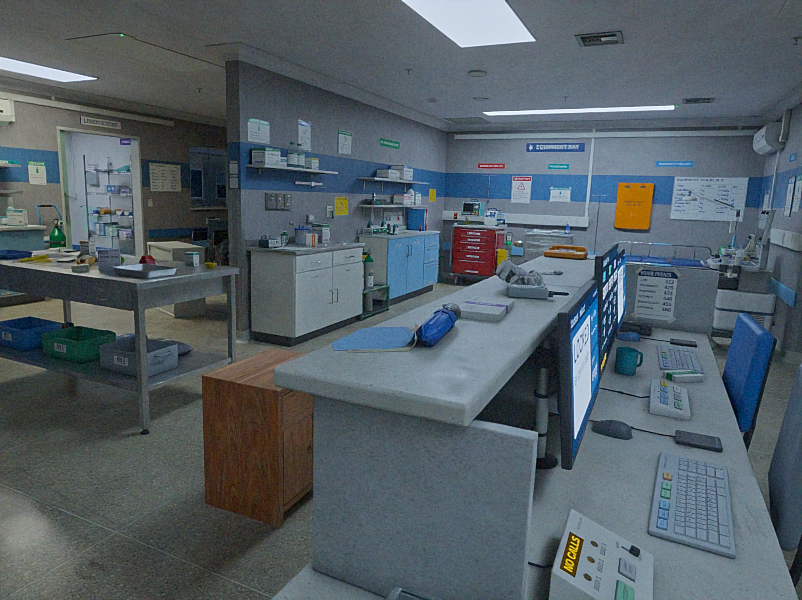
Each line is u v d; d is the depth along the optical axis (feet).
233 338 12.146
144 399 10.135
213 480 7.898
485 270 28.107
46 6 12.477
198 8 12.256
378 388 2.701
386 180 22.891
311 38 14.319
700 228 25.750
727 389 6.863
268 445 7.388
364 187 22.504
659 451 4.775
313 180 19.269
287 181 17.947
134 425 10.611
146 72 19.240
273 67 16.670
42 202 22.963
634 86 18.790
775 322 18.815
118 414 11.099
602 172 27.232
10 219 20.484
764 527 3.689
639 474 4.355
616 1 10.964
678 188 25.893
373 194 22.632
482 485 2.585
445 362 3.147
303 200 18.855
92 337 12.406
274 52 15.883
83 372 10.884
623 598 2.776
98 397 11.956
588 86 19.045
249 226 16.510
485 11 11.735
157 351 10.856
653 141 26.082
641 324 9.008
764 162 24.329
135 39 14.933
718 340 18.999
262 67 16.249
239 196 16.055
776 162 21.297
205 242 29.168
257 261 16.363
